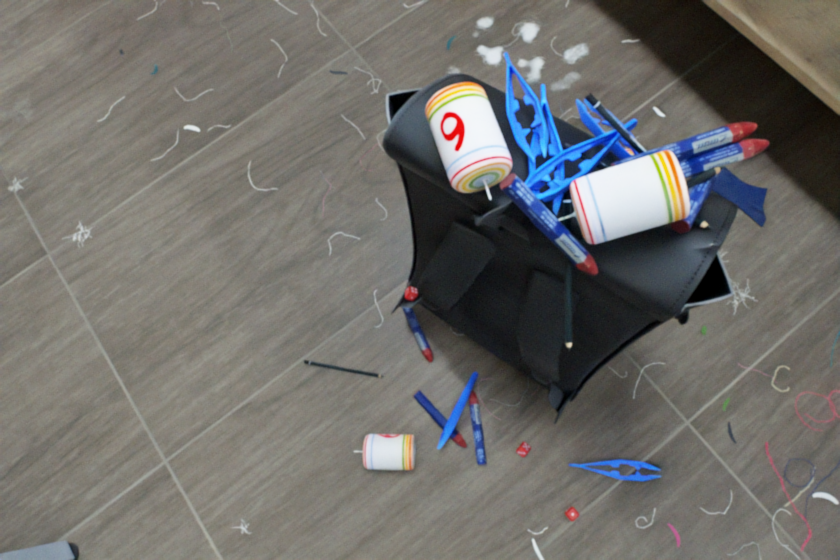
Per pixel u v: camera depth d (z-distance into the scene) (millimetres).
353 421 837
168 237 948
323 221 938
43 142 1023
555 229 392
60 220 972
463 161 397
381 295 893
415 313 880
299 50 1046
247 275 918
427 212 590
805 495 766
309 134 990
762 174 912
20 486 839
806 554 745
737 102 955
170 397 865
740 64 977
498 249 554
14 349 906
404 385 848
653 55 993
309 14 1070
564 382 738
